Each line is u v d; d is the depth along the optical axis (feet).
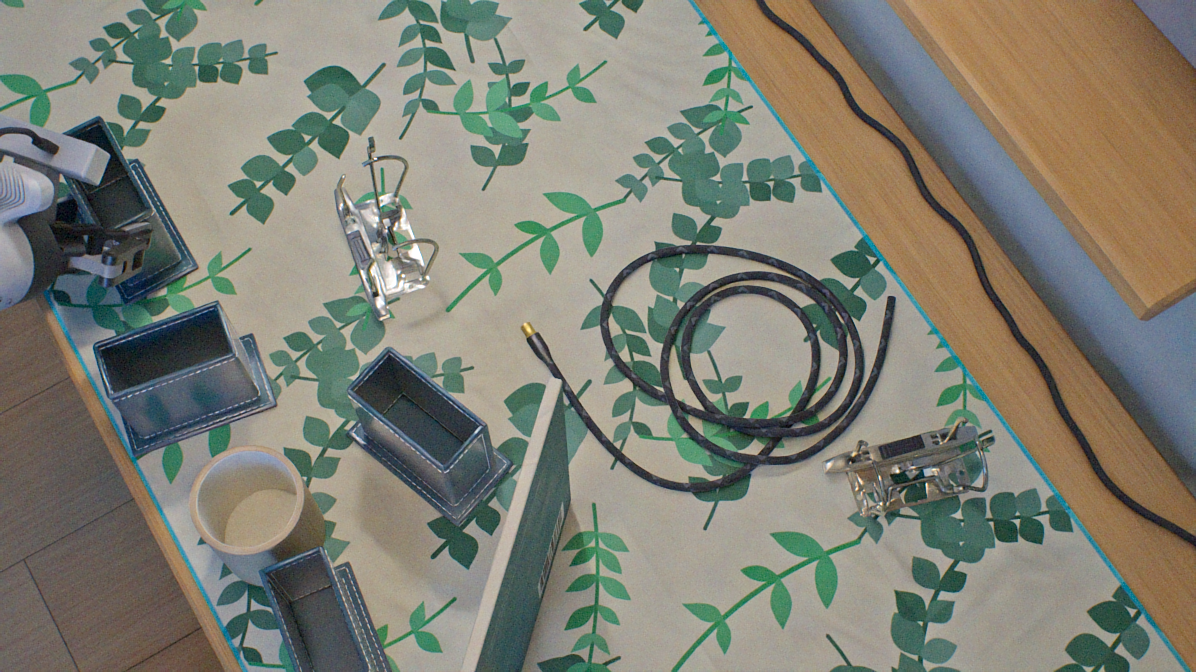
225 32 4.830
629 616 4.182
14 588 6.683
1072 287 4.470
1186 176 2.884
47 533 6.769
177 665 6.565
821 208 4.612
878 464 4.317
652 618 4.180
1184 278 2.811
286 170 4.659
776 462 4.295
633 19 4.844
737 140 4.693
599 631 4.168
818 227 4.590
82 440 6.919
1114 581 4.214
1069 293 4.503
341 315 4.493
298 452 4.347
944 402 4.396
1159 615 4.184
